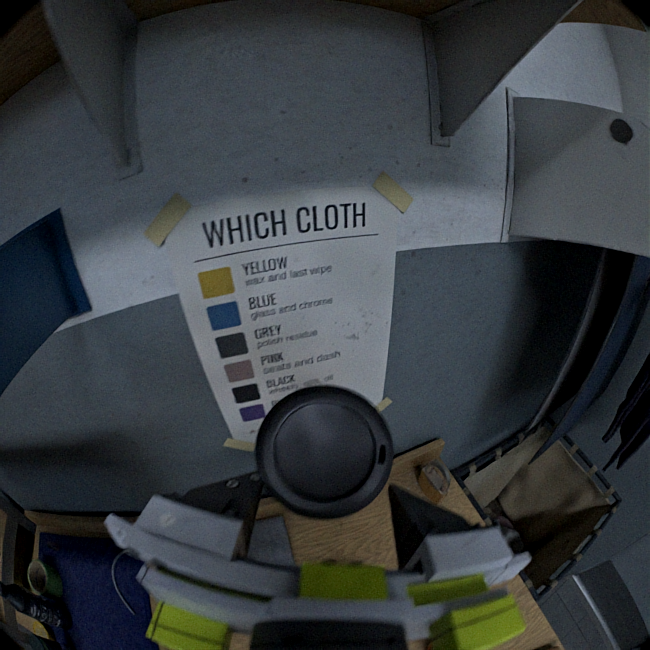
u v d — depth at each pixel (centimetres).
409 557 10.2
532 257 34.3
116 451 28.4
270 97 16.0
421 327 33.5
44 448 23.6
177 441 30.7
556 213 21.7
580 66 16.3
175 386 26.6
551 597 53.6
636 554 28.2
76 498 30.7
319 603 5.6
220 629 5.5
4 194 9.6
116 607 20.4
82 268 17.3
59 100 8.4
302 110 17.3
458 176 24.2
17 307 10.2
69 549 26.6
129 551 6.3
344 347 30.9
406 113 19.4
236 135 17.0
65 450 25.3
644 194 10.3
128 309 20.9
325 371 31.8
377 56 15.6
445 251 28.7
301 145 19.0
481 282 33.1
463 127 21.3
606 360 26.1
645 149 7.8
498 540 8.9
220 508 10.1
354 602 5.7
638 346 42.5
